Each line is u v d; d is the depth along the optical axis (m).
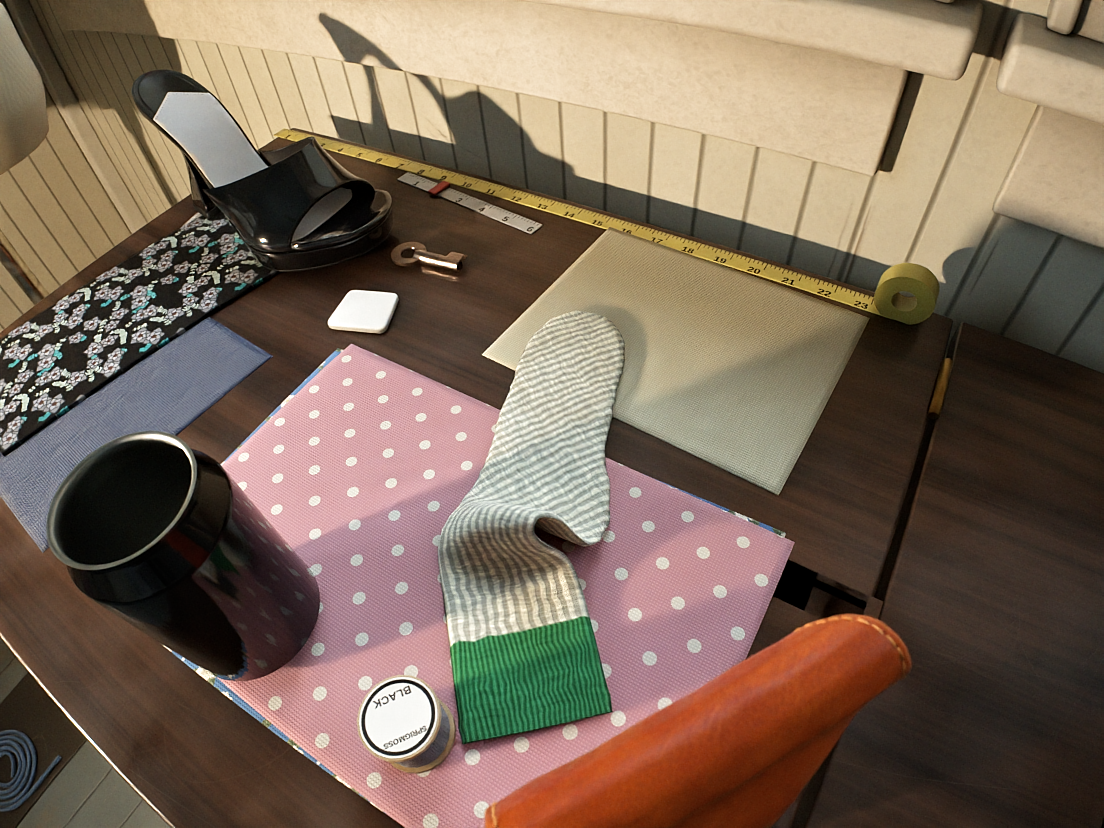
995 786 0.235
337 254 0.456
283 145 0.603
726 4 0.328
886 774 0.243
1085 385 0.362
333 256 0.457
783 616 0.288
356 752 0.260
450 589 0.301
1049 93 0.273
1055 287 0.397
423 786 0.251
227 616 0.232
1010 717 0.251
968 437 0.344
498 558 0.302
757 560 0.305
